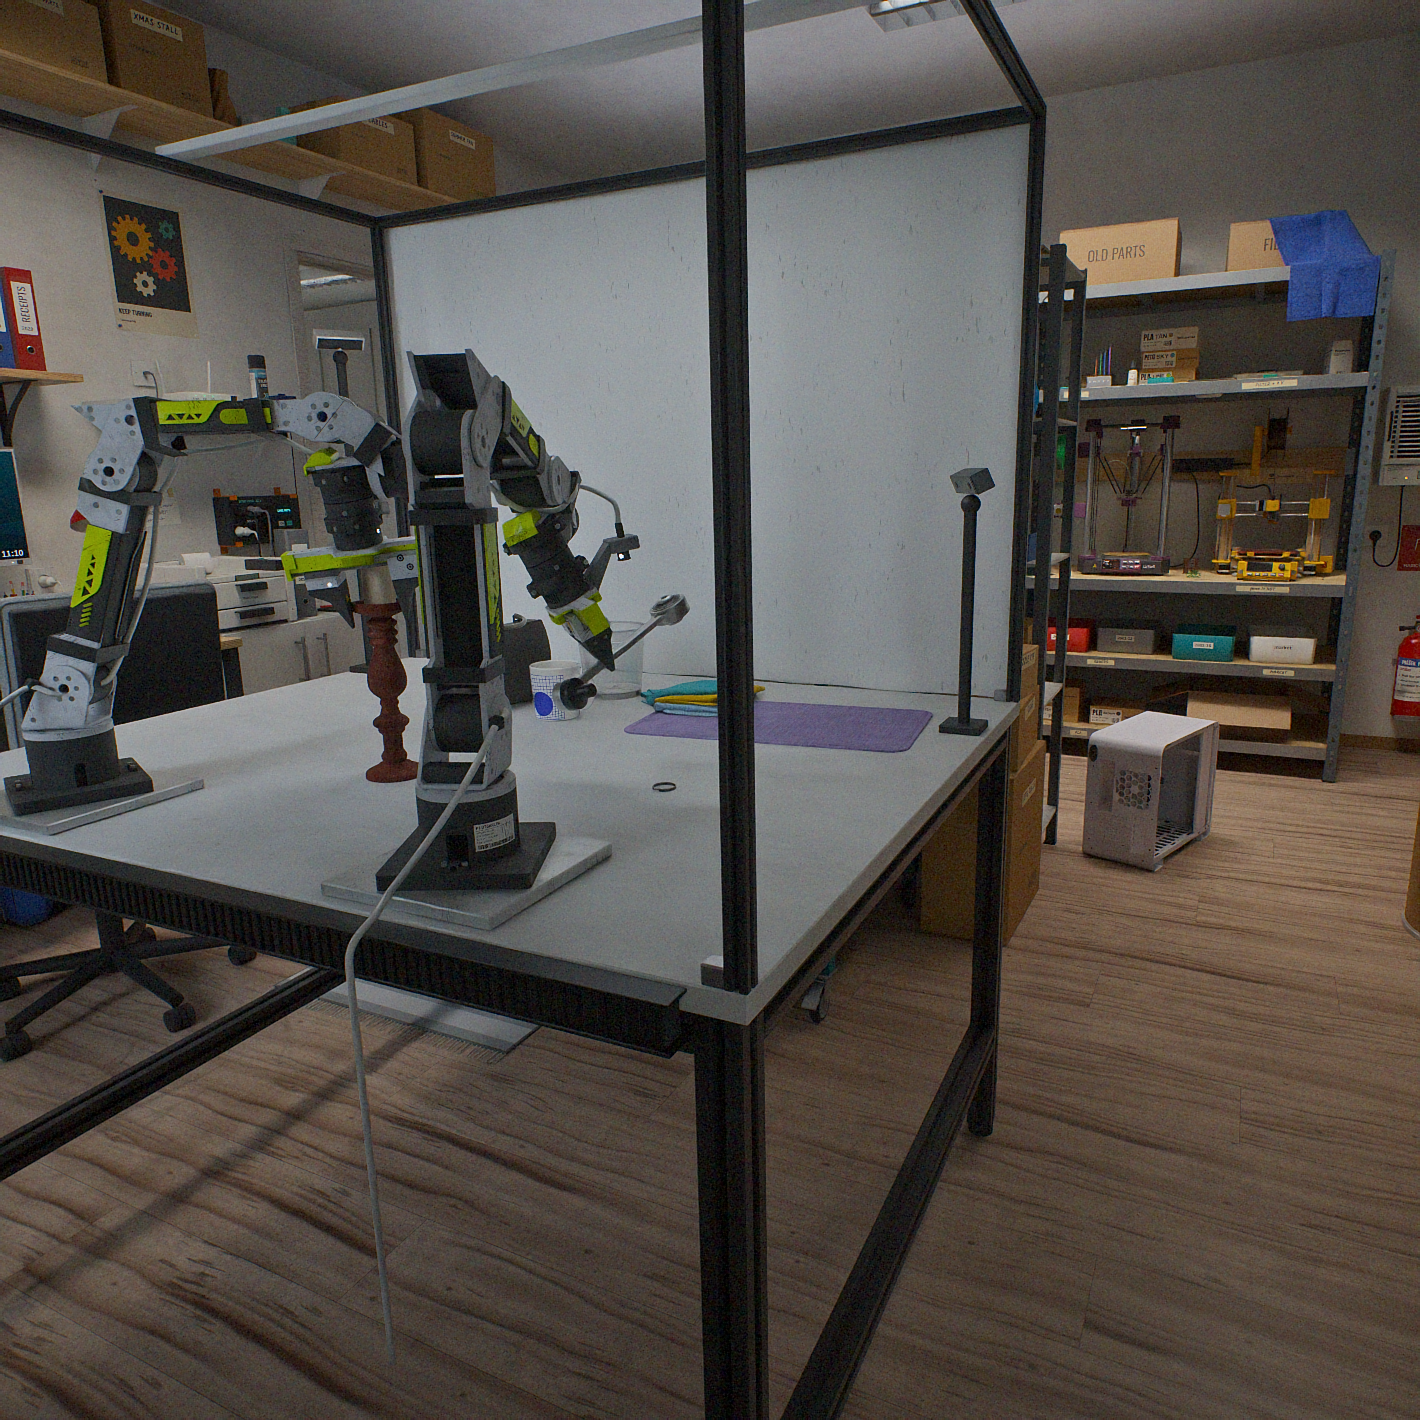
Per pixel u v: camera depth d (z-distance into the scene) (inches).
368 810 47.54
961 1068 66.45
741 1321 33.02
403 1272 61.45
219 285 141.86
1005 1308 57.83
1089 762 122.36
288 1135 74.64
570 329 76.63
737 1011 30.07
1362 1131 72.42
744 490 27.07
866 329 66.82
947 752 55.15
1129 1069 80.49
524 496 45.66
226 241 142.25
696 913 35.55
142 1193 68.84
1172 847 122.95
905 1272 60.59
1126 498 163.59
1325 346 160.50
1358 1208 64.97
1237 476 159.78
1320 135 155.30
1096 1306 57.83
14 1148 60.08
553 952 32.86
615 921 35.05
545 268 76.25
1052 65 157.41
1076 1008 89.75
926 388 65.97
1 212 116.93
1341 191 155.56
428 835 34.79
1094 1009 89.52
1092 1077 79.55
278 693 74.74
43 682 47.34
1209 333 167.25
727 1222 32.91
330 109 58.47
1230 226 146.86
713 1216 32.62
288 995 77.42
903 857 45.80
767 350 70.21
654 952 32.70
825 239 67.01
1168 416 156.36
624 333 74.54
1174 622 178.63
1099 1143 71.76
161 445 45.68
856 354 67.56
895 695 69.49
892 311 65.78
